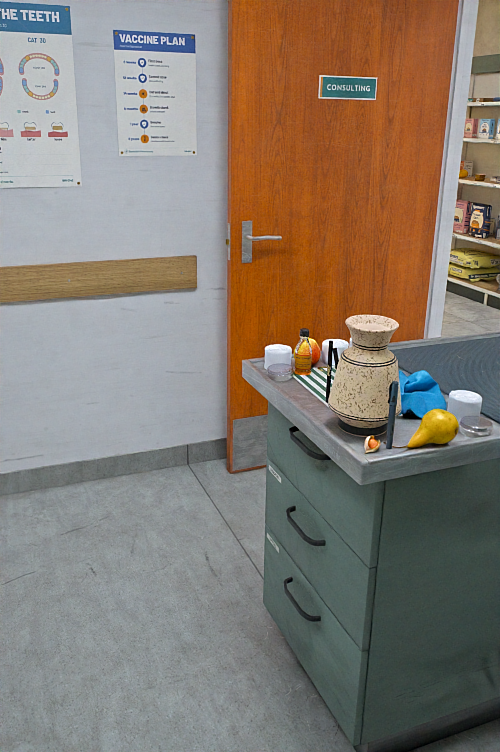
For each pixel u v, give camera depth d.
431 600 1.477
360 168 2.731
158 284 2.722
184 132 2.582
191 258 2.737
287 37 2.450
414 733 1.659
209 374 2.959
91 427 2.839
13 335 2.600
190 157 2.624
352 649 1.491
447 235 3.053
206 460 3.089
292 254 2.740
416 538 1.398
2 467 2.755
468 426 1.351
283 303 2.797
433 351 1.841
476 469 1.396
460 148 2.931
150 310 2.767
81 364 2.735
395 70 2.651
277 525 1.822
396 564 1.401
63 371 2.718
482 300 5.842
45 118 2.392
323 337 2.925
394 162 2.780
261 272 2.714
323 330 2.913
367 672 1.481
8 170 2.404
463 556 1.468
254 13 2.380
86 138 2.465
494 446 1.343
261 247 2.679
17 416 2.709
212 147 2.642
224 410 3.045
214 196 2.709
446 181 2.945
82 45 2.362
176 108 2.543
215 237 2.766
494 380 1.640
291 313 2.827
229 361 2.801
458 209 6.077
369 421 1.312
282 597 1.849
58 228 2.532
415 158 2.811
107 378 2.795
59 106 2.396
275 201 2.638
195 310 2.838
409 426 1.400
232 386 2.833
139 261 2.664
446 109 2.792
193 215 2.703
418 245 2.957
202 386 2.966
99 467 2.906
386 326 1.335
